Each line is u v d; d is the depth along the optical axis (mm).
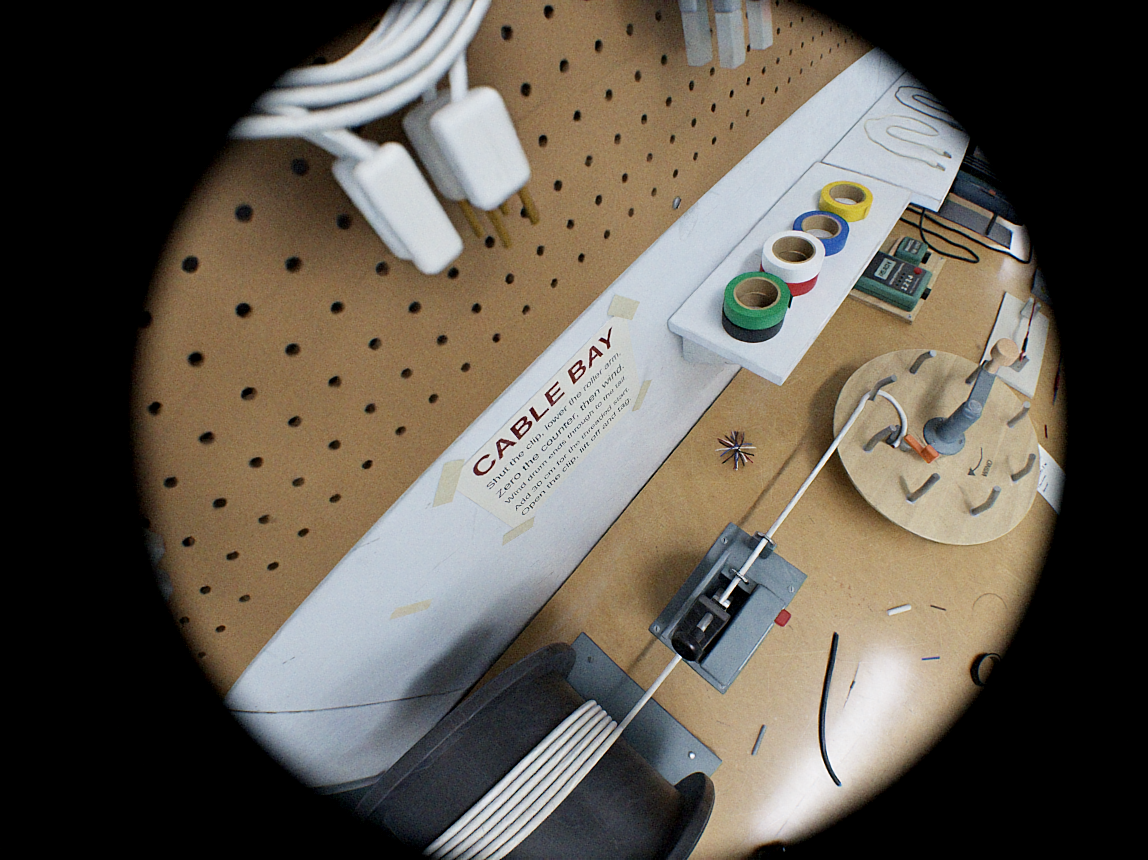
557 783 278
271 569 198
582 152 209
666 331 446
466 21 97
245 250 124
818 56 328
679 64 221
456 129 111
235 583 183
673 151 261
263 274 133
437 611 397
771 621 462
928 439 528
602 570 624
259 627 207
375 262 163
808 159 490
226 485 159
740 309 371
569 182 215
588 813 269
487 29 140
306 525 202
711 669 452
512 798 264
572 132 198
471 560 394
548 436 376
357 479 214
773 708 489
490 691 306
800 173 494
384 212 112
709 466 664
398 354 194
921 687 454
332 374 174
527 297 237
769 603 471
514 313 237
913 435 540
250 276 130
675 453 687
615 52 187
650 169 255
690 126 260
